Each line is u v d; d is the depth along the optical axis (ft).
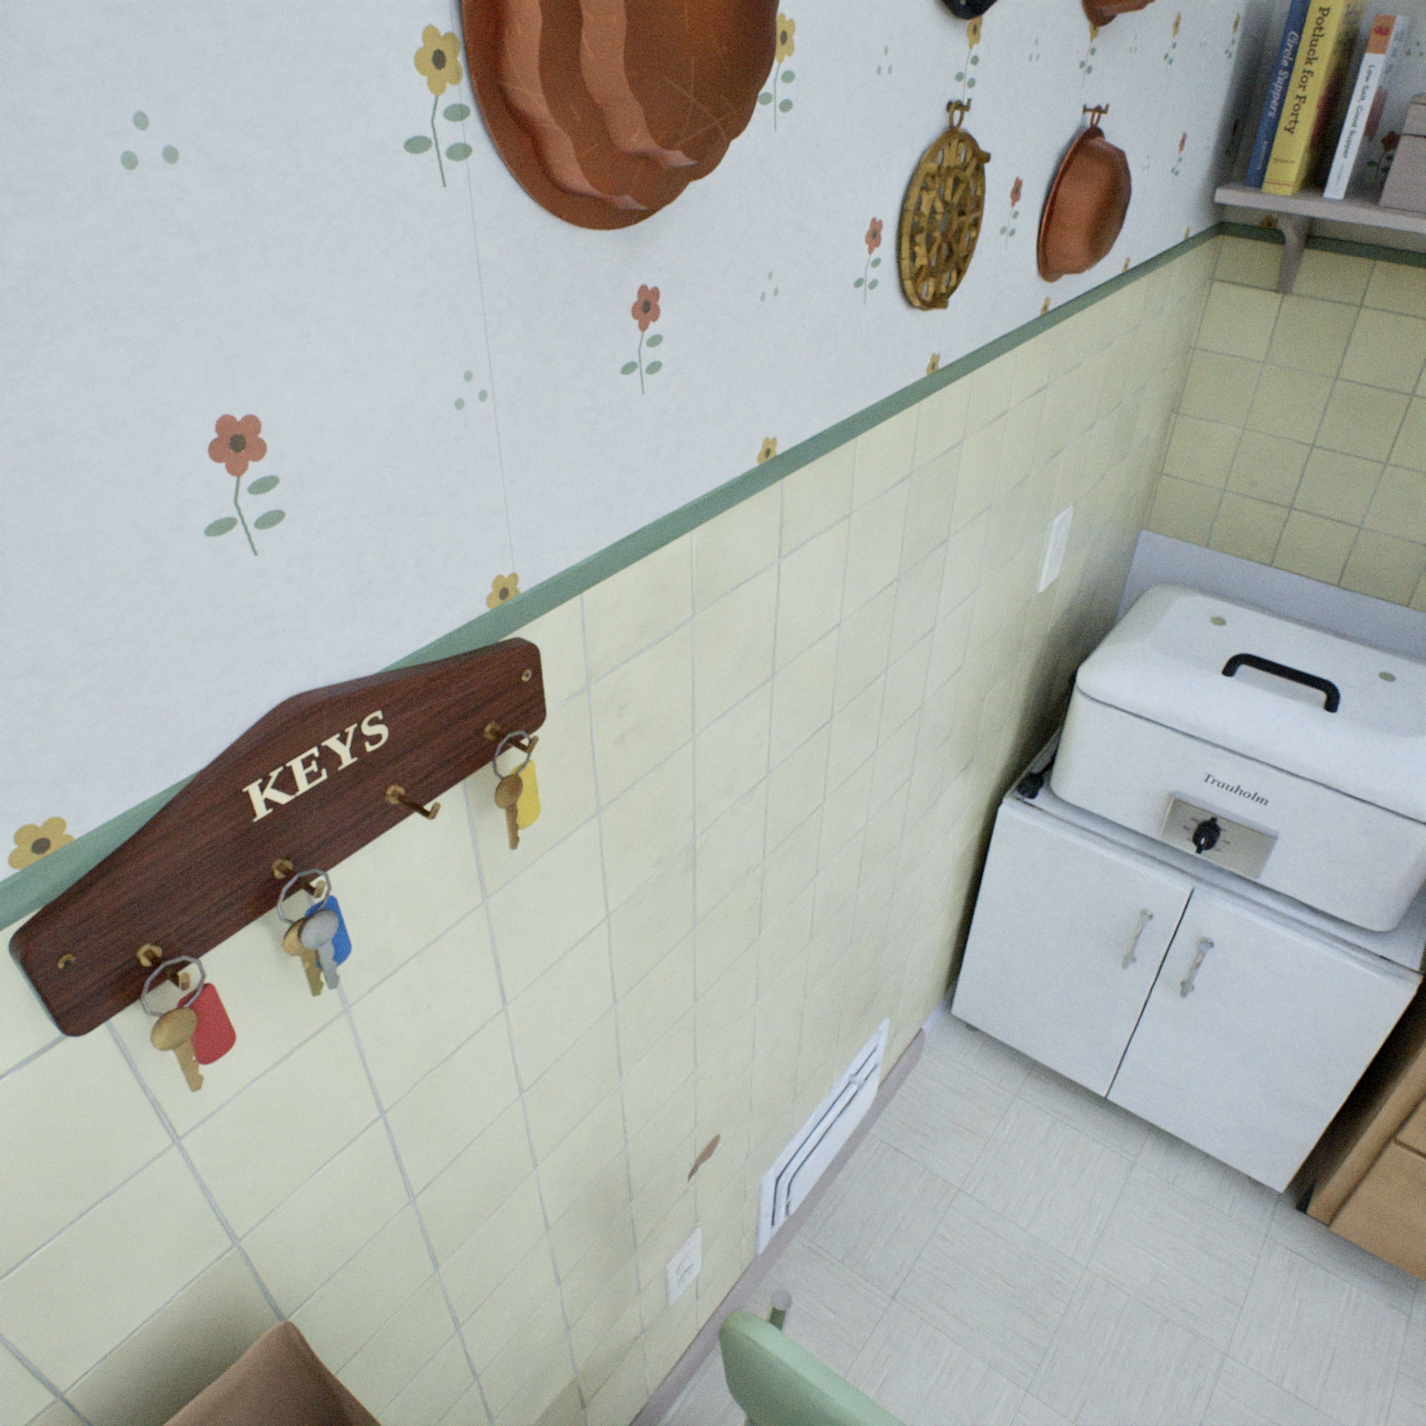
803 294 2.312
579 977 2.630
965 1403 4.798
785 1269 5.321
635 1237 3.652
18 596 1.204
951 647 4.035
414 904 2.001
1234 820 4.656
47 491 1.188
